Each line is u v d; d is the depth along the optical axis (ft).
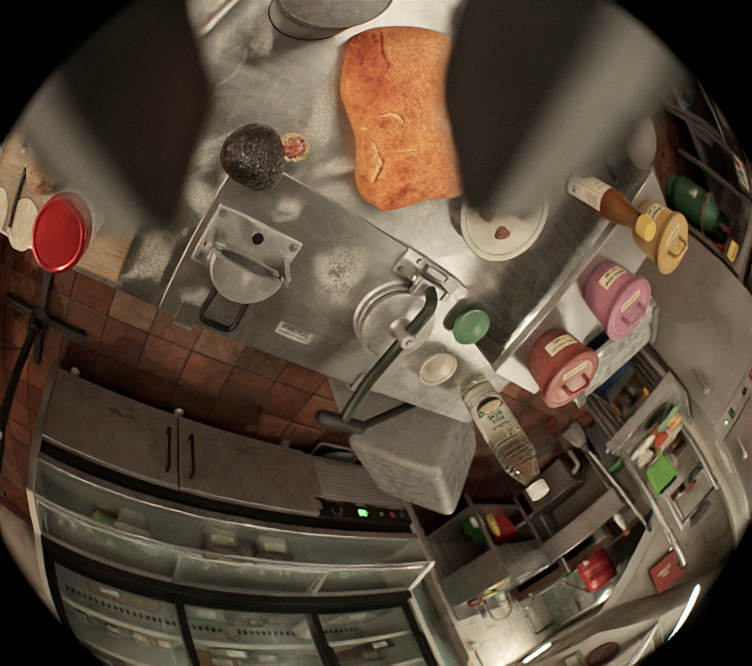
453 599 8.640
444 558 10.273
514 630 8.756
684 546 5.919
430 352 2.427
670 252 1.731
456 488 3.885
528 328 2.206
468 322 2.353
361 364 2.280
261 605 4.278
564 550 9.289
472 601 8.350
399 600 5.904
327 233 1.739
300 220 1.661
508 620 9.090
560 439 10.349
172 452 4.644
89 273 1.450
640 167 1.501
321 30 0.925
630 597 6.545
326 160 1.550
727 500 3.929
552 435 9.953
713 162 4.644
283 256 1.720
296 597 4.735
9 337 3.634
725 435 3.411
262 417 6.200
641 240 1.871
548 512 11.303
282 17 0.874
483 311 2.249
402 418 3.751
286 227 1.661
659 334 5.023
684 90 3.305
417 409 3.773
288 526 5.047
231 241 1.596
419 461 3.379
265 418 6.234
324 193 1.643
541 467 11.145
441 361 2.486
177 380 5.269
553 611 10.153
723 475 4.372
